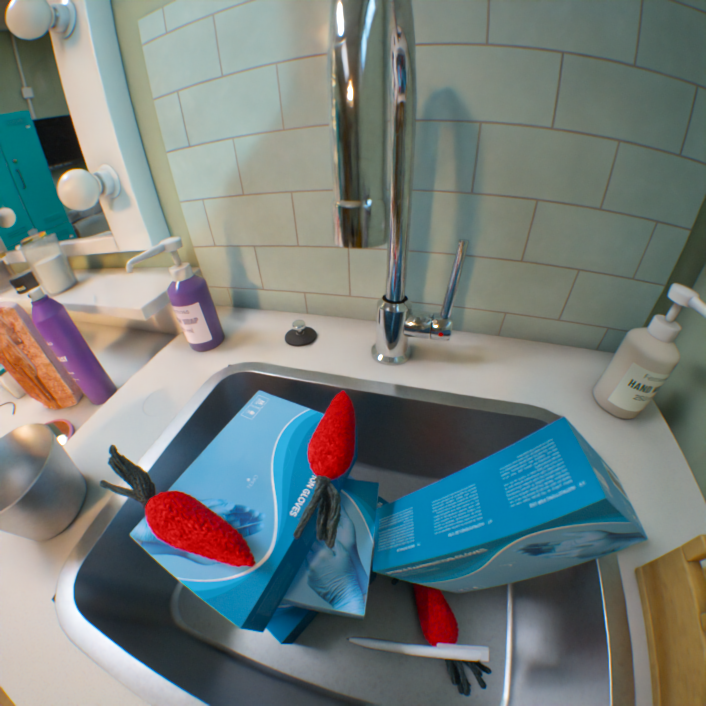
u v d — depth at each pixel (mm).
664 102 168
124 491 189
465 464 352
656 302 296
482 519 166
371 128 91
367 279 405
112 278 497
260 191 365
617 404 262
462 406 302
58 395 426
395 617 263
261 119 304
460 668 198
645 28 135
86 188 316
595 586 160
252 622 160
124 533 230
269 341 421
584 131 219
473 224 317
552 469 147
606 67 174
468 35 200
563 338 366
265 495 217
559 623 179
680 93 156
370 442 380
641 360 228
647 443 238
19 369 369
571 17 158
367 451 394
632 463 225
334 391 345
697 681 69
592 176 241
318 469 207
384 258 378
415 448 362
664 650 101
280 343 415
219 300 514
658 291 281
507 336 394
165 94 303
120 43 267
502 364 351
